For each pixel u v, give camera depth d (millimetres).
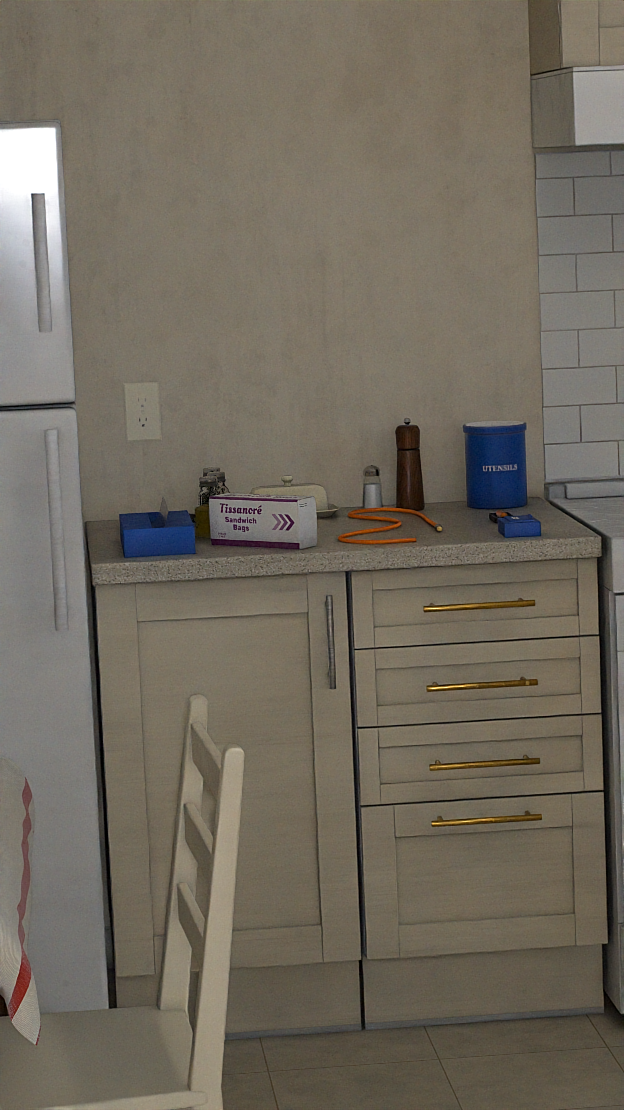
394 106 5392
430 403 5477
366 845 4986
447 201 5427
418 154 5409
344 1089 4776
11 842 3470
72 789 4750
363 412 5467
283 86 5366
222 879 3410
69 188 5353
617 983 5042
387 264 5432
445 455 5494
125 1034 3674
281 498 4919
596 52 5084
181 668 4918
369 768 4968
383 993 5094
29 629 4705
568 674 4988
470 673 4970
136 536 4892
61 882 4770
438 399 5478
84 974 4796
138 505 5449
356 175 5403
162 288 5396
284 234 5405
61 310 4638
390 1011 5100
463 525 5134
